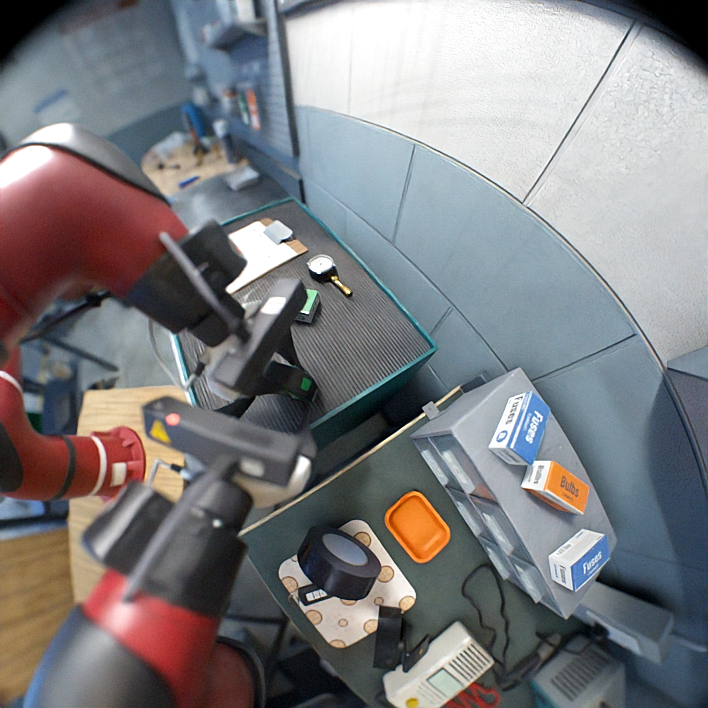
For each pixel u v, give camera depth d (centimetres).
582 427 23.2
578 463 23.0
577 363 20.7
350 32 11.8
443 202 24.9
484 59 8.0
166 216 10.3
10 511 71.1
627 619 13.4
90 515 31.0
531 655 24.0
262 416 32.6
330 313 39.5
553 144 10.2
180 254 10.5
